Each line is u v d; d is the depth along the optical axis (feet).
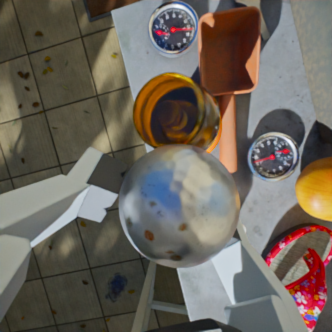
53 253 3.972
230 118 0.698
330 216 0.670
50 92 3.669
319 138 0.795
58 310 4.083
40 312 4.118
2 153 3.864
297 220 0.834
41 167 3.821
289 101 0.793
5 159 3.871
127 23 0.814
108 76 3.564
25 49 3.635
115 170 0.172
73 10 3.506
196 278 0.893
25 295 4.109
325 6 0.589
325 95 0.693
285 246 0.782
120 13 0.812
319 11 0.617
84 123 3.674
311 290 0.663
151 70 0.824
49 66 3.626
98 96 3.608
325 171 0.650
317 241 0.770
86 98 3.636
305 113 0.793
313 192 0.667
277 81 0.790
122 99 3.578
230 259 0.215
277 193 0.830
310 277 0.687
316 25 0.645
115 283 3.922
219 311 0.899
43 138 3.765
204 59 0.758
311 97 0.783
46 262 4.002
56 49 3.588
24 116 3.760
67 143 3.735
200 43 0.620
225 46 0.741
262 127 0.810
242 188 0.840
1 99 3.760
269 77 0.791
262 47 0.782
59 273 4.001
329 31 0.599
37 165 3.824
